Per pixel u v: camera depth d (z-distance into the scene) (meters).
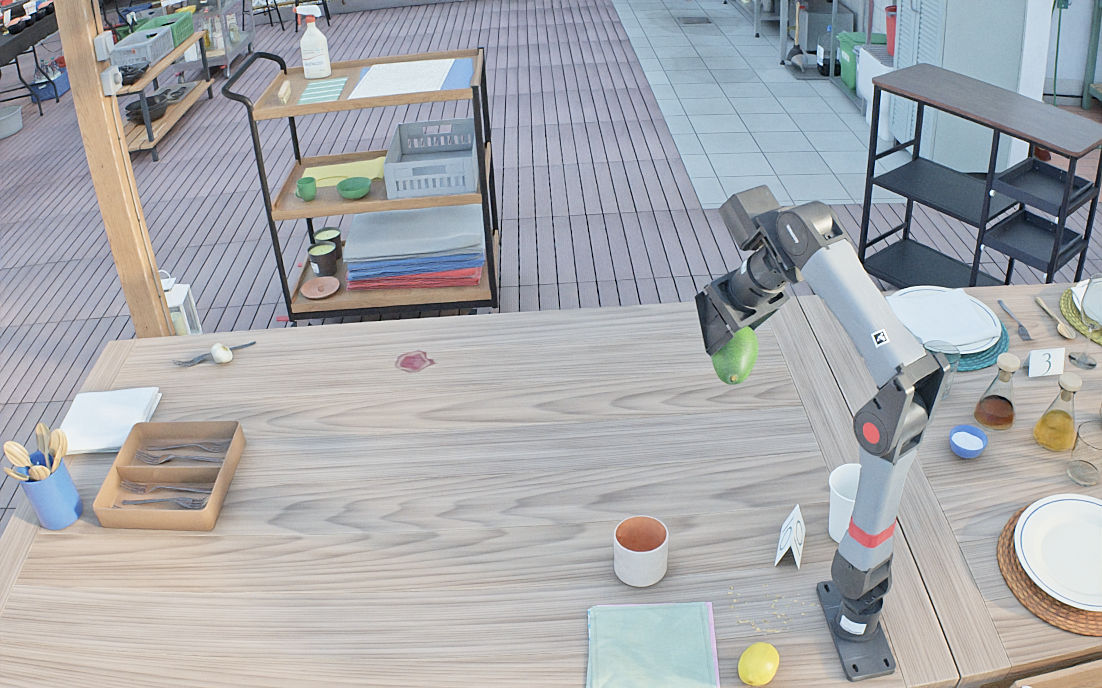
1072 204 2.623
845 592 1.203
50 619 1.307
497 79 5.910
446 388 1.806
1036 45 3.828
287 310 3.235
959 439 1.551
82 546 1.454
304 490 1.572
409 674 1.237
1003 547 1.346
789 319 1.950
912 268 3.354
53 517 1.469
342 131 5.267
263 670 1.242
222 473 1.551
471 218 3.387
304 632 1.304
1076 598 1.208
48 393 3.170
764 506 1.485
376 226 3.389
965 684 1.167
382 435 1.692
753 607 1.308
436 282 3.298
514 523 1.487
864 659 1.194
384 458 1.637
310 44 3.073
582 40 6.646
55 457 1.471
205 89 5.963
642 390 1.769
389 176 3.022
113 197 2.767
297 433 1.707
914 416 1.033
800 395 1.727
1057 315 1.912
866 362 1.036
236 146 5.224
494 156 4.769
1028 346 1.816
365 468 1.616
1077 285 1.961
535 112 5.315
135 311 3.009
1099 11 4.965
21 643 1.259
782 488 1.518
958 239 3.815
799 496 1.499
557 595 1.354
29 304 3.778
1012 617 1.230
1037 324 1.885
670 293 3.526
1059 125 2.637
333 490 1.570
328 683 1.224
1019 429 1.593
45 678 1.204
